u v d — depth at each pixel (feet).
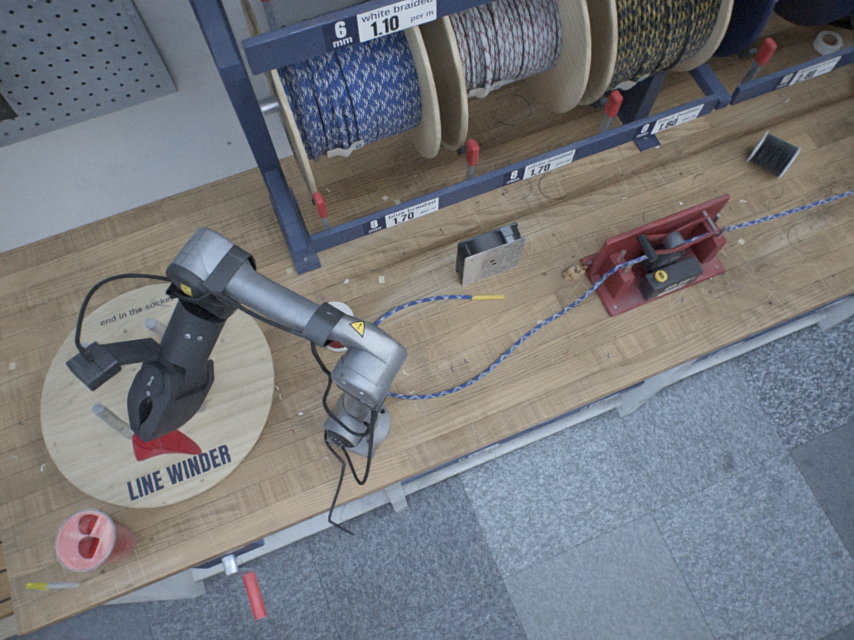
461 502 6.639
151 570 3.644
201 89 3.829
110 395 3.874
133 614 6.251
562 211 4.496
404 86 3.169
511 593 6.323
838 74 4.942
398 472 3.845
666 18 3.284
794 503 6.632
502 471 6.753
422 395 3.992
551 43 3.372
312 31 2.261
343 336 2.389
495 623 6.225
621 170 4.620
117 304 4.091
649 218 4.476
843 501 6.638
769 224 4.460
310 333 2.353
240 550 4.002
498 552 6.461
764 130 4.749
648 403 7.018
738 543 6.490
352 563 6.423
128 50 3.295
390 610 6.267
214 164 4.439
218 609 6.269
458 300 4.251
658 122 3.668
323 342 2.351
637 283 4.252
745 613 6.254
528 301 4.248
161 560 3.664
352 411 3.259
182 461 3.730
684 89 4.886
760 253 4.377
